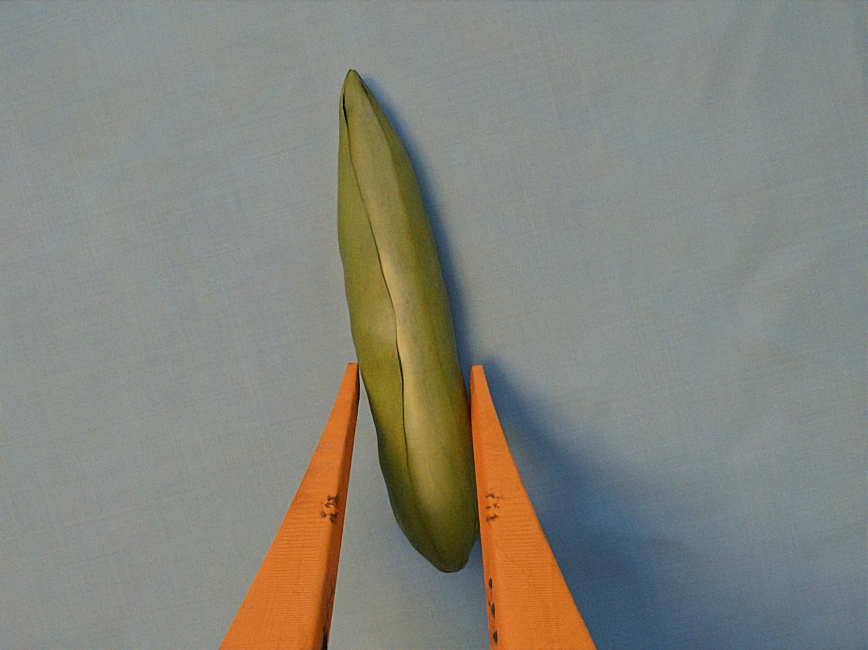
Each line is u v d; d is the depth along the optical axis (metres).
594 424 0.229
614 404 0.228
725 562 0.229
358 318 0.201
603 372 0.227
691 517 0.229
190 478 0.244
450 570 0.206
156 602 0.250
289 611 0.132
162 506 0.246
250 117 0.230
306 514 0.154
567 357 0.228
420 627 0.241
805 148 0.215
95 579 0.251
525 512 0.157
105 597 0.251
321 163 0.229
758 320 0.221
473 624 0.239
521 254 0.226
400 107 0.225
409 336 0.196
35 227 0.241
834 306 0.218
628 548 0.232
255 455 0.241
